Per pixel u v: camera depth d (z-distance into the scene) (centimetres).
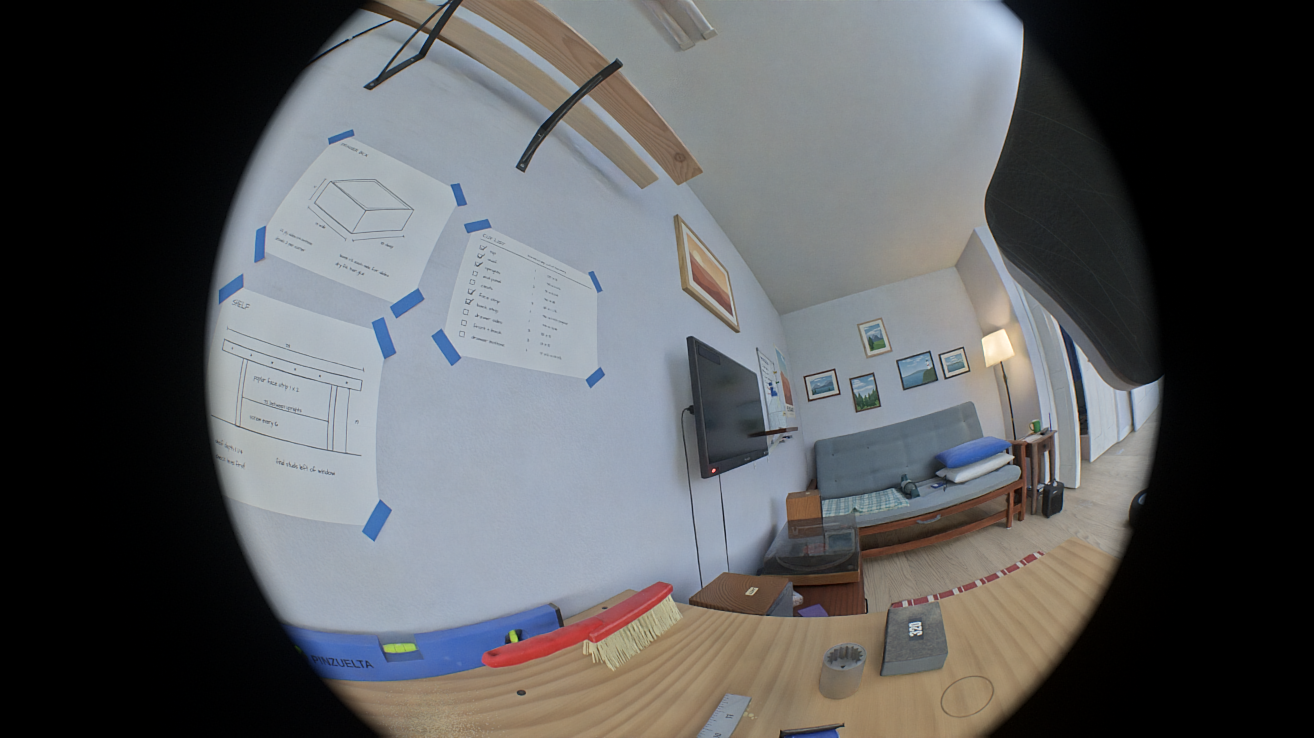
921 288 216.0
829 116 83.6
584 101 61.8
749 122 92.9
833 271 218.4
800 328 287.3
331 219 9.8
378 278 17.7
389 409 18.0
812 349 275.8
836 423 246.8
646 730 8.2
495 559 23.3
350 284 14.1
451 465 23.2
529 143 40.9
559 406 40.0
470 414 27.3
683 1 20.9
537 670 14.1
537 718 7.0
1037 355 90.0
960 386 178.7
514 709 7.1
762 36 50.1
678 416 69.1
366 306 16.3
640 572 43.0
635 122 49.0
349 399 13.5
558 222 47.1
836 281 234.9
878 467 187.4
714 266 121.7
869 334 242.5
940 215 131.8
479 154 30.7
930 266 200.0
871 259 198.3
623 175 73.6
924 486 143.1
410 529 15.8
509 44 31.3
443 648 9.4
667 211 96.1
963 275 180.7
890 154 96.3
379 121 11.2
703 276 105.2
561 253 46.8
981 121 45.5
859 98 69.4
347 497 10.3
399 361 20.0
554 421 38.5
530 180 41.5
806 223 161.4
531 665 14.7
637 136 53.0
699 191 135.2
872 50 42.4
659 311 73.4
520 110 38.6
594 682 14.3
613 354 54.0
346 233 12.5
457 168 27.2
